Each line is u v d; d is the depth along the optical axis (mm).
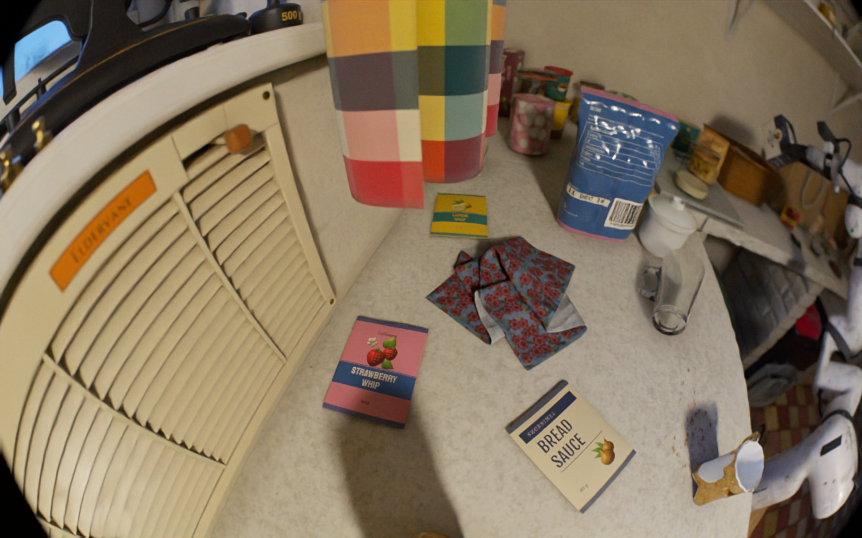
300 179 259
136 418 100
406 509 216
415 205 238
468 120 232
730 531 125
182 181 124
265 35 136
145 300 112
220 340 180
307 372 314
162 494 102
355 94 178
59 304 52
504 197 572
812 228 599
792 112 518
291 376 304
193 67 98
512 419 283
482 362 332
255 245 201
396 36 149
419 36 180
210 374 171
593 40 795
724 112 728
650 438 249
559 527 195
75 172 52
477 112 233
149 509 85
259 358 227
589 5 707
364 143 204
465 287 402
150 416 113
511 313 368
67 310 58
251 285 205
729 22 476
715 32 542
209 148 148
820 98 359
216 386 177
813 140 503
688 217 404
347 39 151
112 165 86
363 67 164
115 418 83
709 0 466
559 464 239
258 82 174
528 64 946
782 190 603
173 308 136
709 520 152
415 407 293
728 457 165
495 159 692
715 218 574
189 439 143
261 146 180
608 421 272
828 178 230
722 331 341
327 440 260
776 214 654
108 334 87
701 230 602
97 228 75
